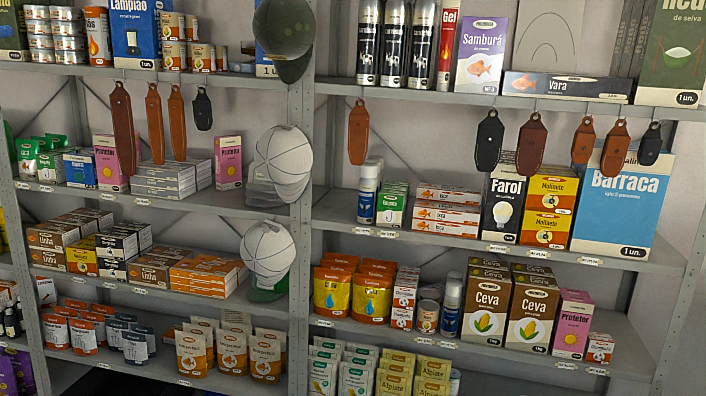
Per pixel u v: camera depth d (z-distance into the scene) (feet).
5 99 6.915
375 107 5.734
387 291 5.103
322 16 5.559
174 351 6.514
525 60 4.987
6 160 5.582
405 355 5.769
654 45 3.821
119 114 4.936
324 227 4.917
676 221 5.348
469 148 5.626
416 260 6.203
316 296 5.298
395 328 5.129
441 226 4.676
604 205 4.271
